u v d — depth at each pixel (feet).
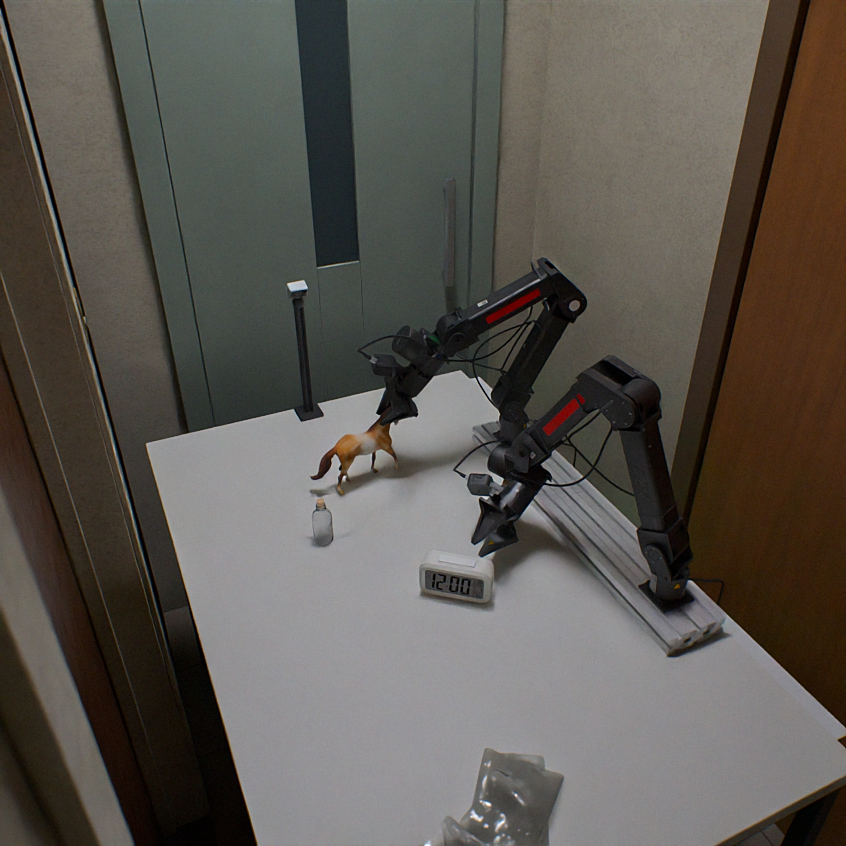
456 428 6.322
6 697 0.762
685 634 4.341
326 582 4.868
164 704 5.409
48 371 3.937
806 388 4.881
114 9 5.194
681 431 6.007
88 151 5.639
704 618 4.435
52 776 0.838
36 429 4.021
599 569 4.880
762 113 4.653
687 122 5.365
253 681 4.241
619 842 3.499
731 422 5.564
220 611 4.668
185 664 7.464
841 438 4.721
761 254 4.974
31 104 5.354
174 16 5.387
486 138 6.745
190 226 6.138
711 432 5.783
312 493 5.617
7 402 3.634
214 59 5.620
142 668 5.165
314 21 5.794
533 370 5.559
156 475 5.804
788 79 4.493
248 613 4.654
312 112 6.115
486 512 4.792
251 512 5.441
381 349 7.433
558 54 6.551
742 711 4.071
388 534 5.243
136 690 5.240
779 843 6.010
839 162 4.323
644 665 4.323
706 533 6.095
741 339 5.297
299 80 5.926
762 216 4.899
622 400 4.064
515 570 4.952
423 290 7.296
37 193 3.531
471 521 5.353
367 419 6.439
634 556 4.864
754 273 5.062
